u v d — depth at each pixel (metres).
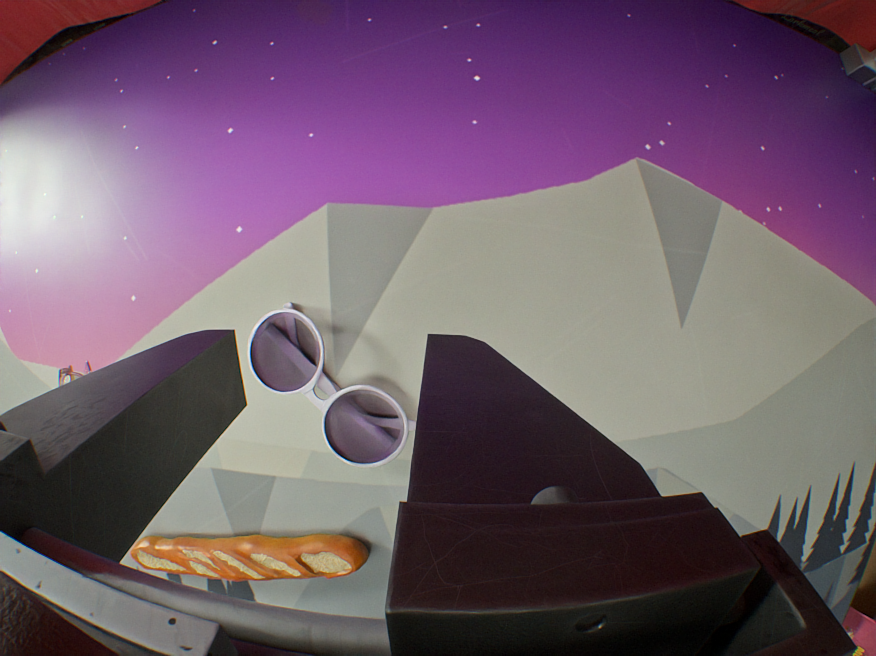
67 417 0.055
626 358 0.294
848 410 0.294
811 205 0.288
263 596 0.302
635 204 0.290
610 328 0.293
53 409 0.057
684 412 0.295
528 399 0.073
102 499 0.052
